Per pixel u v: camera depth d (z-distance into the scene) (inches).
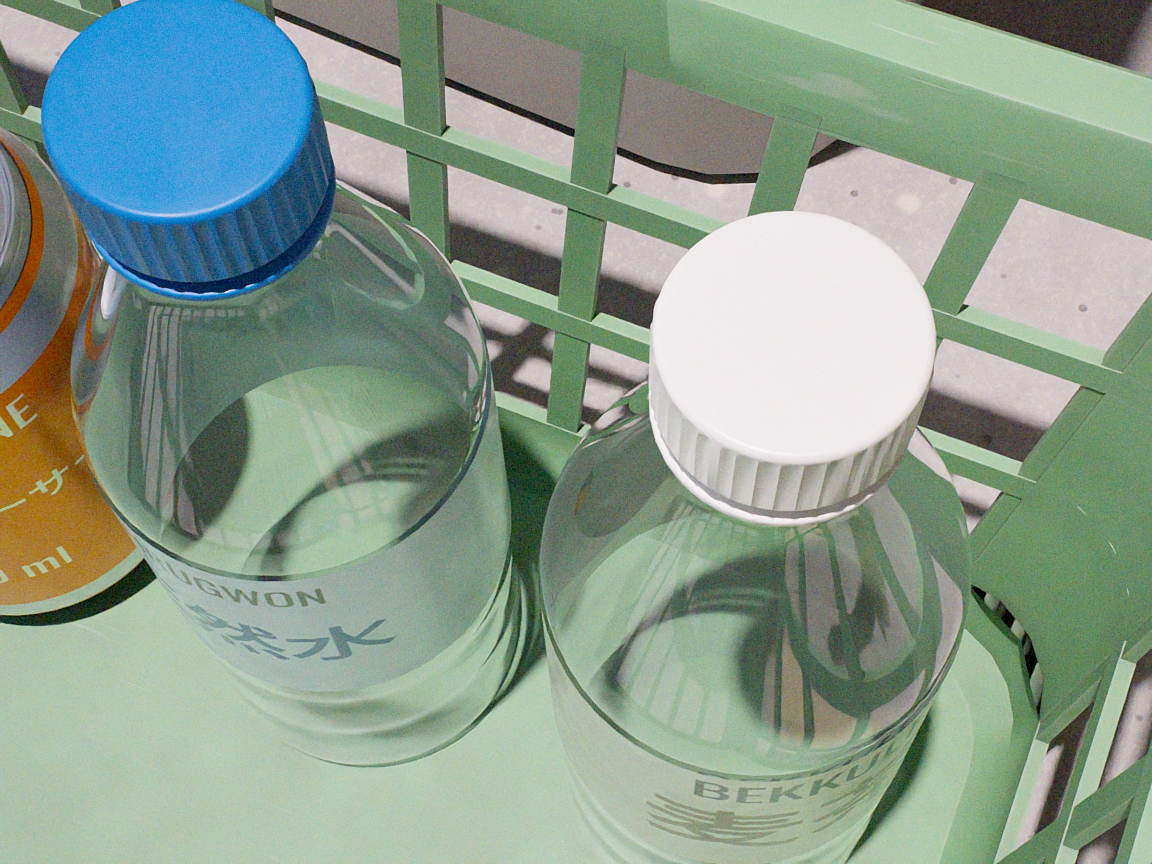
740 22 11.71
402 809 16.44
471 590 13.99
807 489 9.17
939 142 11.89
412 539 12.31
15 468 14.29
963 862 16.07
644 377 18.12
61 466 14.71
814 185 18.88
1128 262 18.48
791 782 11.65
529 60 18.12
